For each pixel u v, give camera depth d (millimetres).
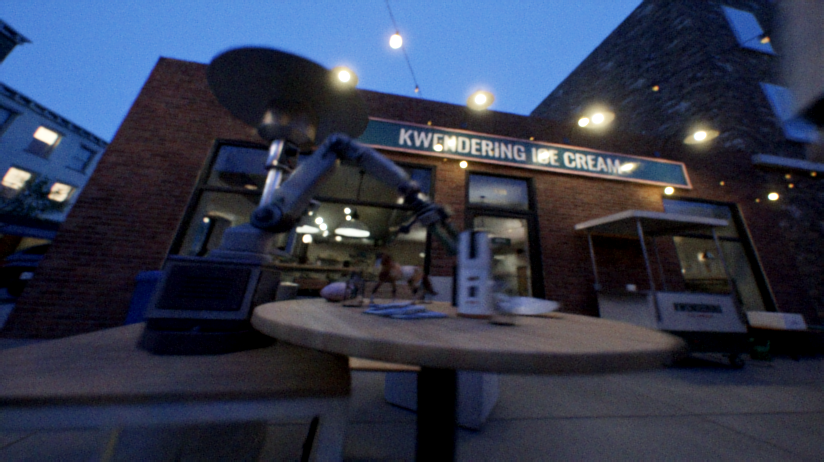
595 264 3397
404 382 1375
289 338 277
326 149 671
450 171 3492
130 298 2434
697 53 5708
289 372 382
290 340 275
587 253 3427
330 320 328
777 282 3808
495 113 3974
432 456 442
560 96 10008
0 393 275
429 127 3603
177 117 3094
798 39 375
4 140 12410
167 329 455
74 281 2403
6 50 12038
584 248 3446
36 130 13505
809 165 4693
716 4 6417
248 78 1302
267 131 1301
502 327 349
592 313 3160
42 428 269
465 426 1176
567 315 601
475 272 460
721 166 4446
